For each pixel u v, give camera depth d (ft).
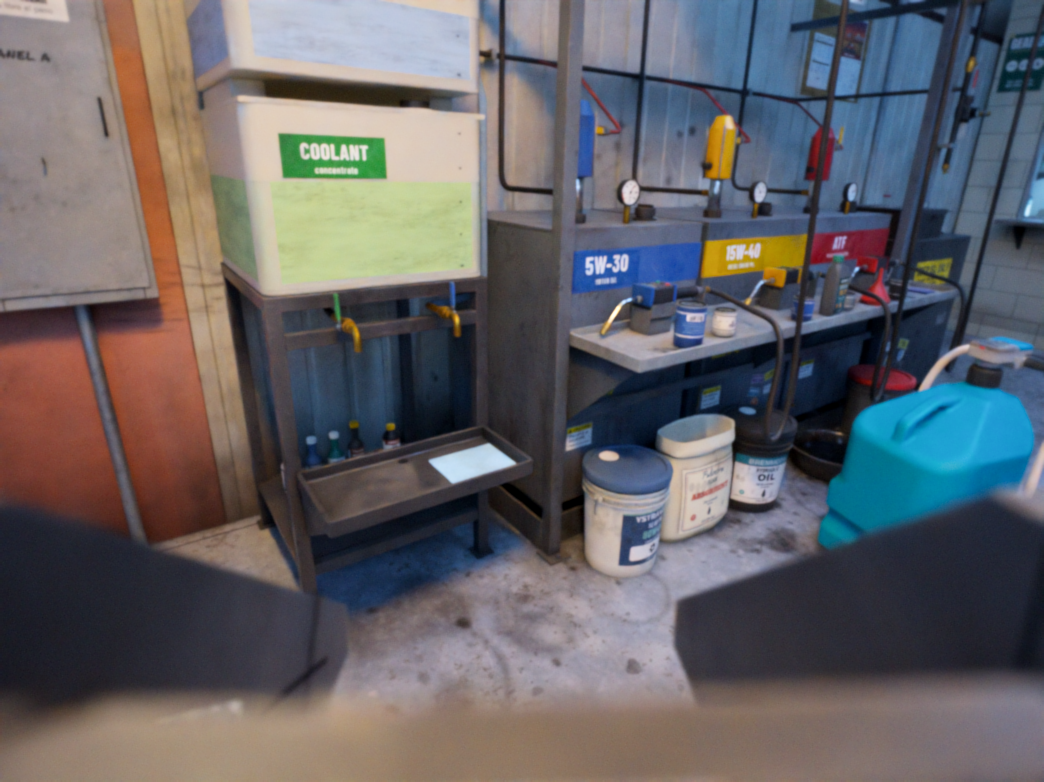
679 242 7.057
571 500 8.082
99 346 5.973
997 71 15.633
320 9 4.374
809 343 9.524
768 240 8.062
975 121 16.039
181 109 5.919
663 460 6.714
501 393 7.403
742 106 9.962
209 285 6.537
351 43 4.563
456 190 5.433
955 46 6.647
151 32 5.583
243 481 7.403
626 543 6.460
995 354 6.083
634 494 6.209
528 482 7.256
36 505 6.178
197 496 7.107
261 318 6.956
